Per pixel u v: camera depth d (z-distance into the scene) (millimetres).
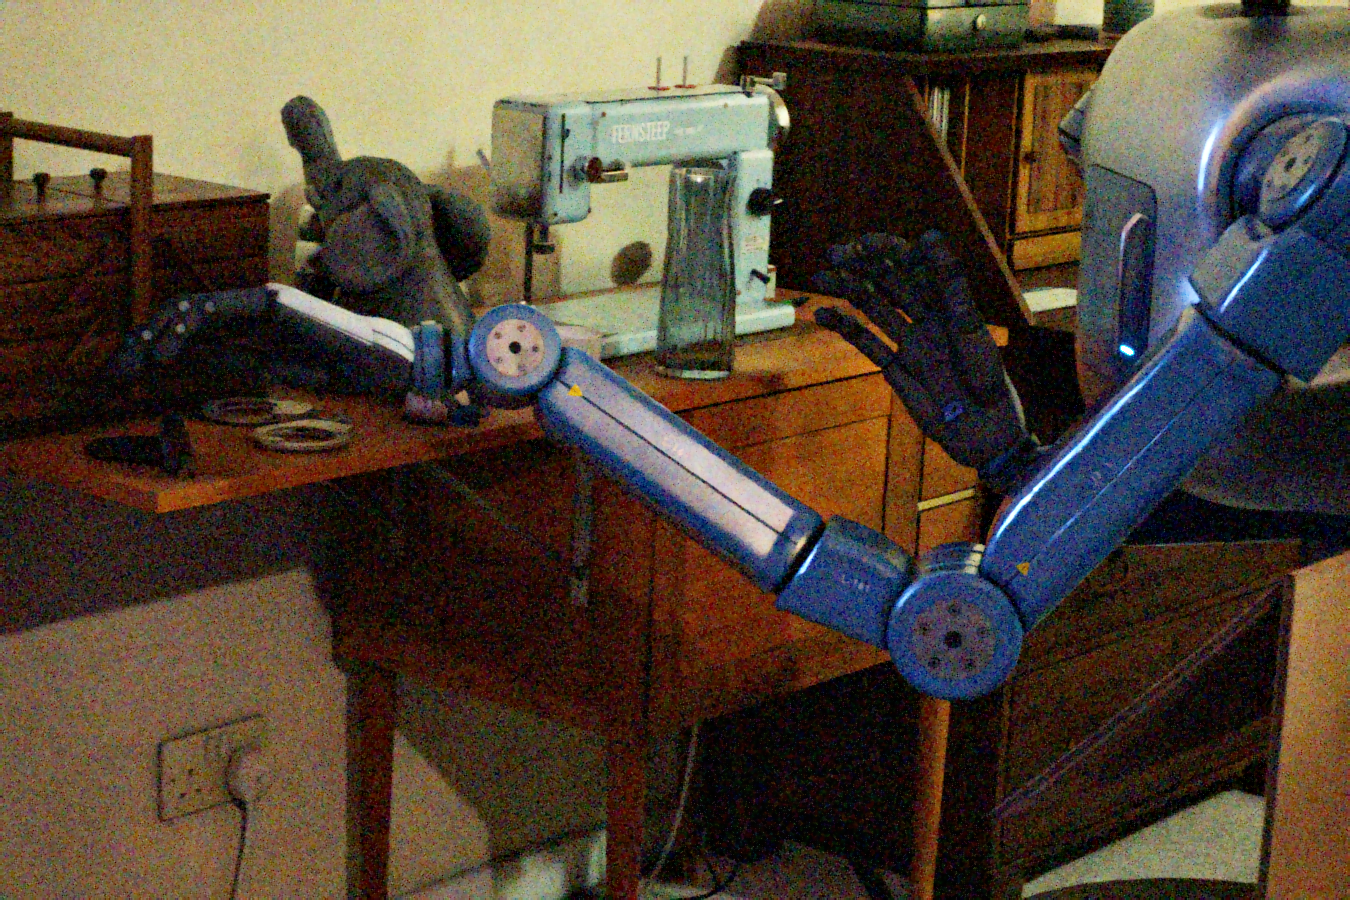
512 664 3018
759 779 3715
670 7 3485
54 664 2913
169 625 3026
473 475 3018
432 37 3182
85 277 2547
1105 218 2576
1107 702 3653
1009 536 2377
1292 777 1374
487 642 3037
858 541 2420
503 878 3490
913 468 3230
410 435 2619
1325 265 2277
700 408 2917
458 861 3444
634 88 3150
